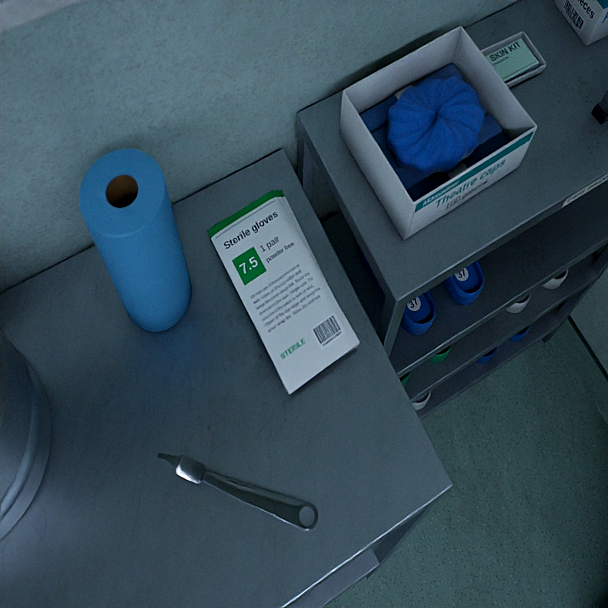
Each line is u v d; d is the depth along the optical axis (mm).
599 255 1565
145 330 905
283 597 771
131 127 847
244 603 767
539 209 932
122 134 847
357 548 795
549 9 1099
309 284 922
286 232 957
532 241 1289
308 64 946
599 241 1292
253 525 803
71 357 888
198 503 813
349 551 793
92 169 741
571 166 965
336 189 943
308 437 850
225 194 1003
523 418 1768
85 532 796
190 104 875
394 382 884
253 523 804
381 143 934
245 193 1005
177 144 918
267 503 809
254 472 830
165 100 845
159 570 780
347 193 936
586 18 1045
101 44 730
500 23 1083
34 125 761
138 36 749
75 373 879
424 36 1051
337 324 897
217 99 896
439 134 891
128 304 850
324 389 878
